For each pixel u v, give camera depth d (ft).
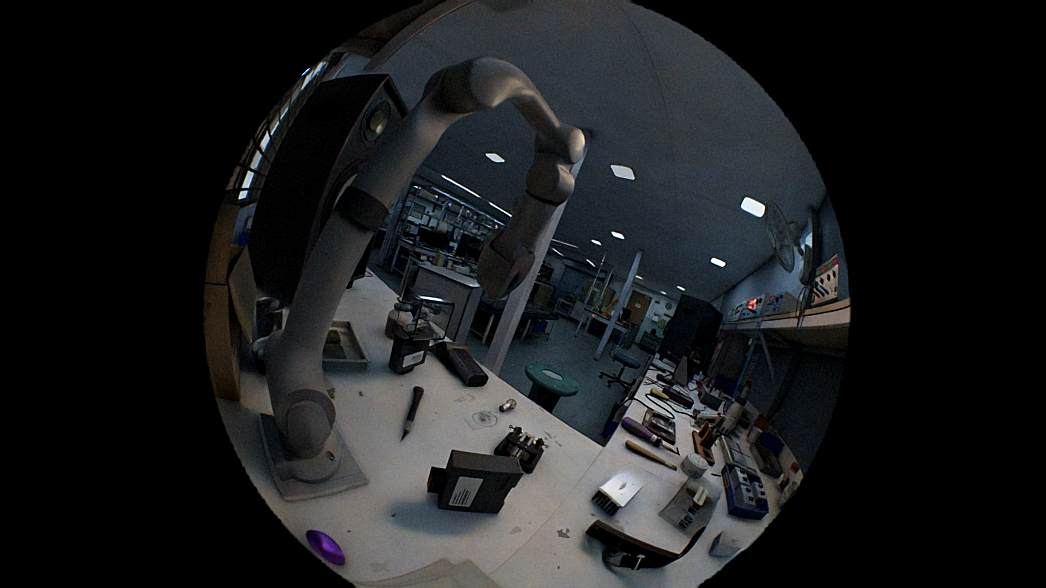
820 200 1.445
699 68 1.537
